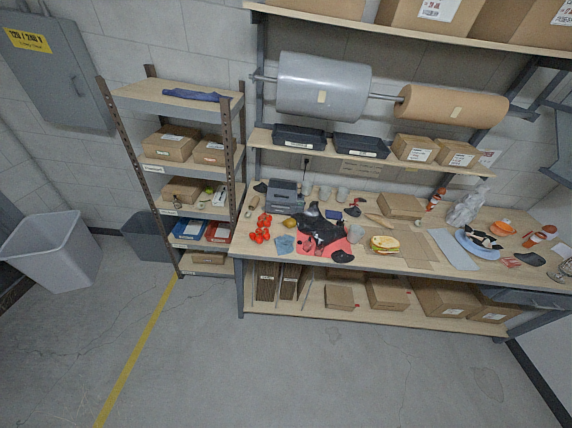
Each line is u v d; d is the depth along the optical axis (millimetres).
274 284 1478
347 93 923
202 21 1057
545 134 1370
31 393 1272
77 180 1697
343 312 1662
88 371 1361
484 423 1424
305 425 1295
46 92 1195
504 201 1714
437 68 1153
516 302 1335
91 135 1454
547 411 1525
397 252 1188
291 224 1216
